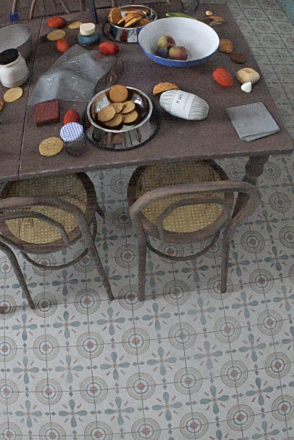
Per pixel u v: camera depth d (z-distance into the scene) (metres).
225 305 1.655
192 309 1.651
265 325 1.605
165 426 1.415
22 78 1.231
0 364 1.535
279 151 1.111
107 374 1.523
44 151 1.105
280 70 2.378
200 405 1.454
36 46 1.376
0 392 1.475
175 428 1.411
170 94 1.109
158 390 1.489
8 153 1.116
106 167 1.100
